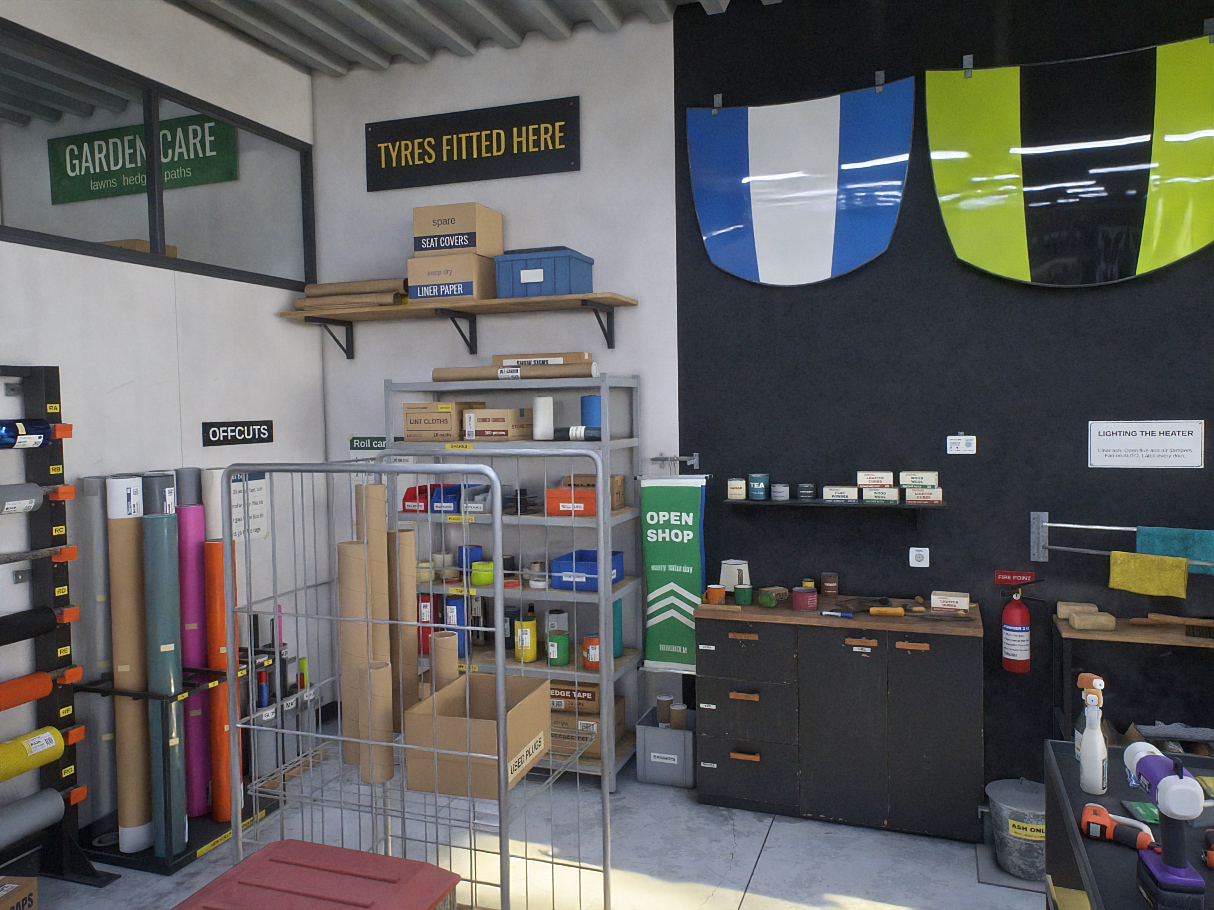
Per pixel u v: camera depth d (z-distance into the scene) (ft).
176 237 18.643
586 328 15.667
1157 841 6.530
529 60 15.785
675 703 14.657
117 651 12.181
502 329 16.220
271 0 13.936
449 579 15.442
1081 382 13.101
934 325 13.736
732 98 14.613
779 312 14.520
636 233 15.274
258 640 15.292
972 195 13.255
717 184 14.510
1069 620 12.592
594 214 15.515
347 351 17.245
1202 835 6.616
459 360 16.549
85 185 19.333
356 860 6.812
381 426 17.191
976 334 13.543
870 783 12.785
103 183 19.161
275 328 16.326
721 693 13.461
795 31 14.227
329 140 17.268
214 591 12.986
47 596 11.848
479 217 15.190
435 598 15.504
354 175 17.118
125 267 13.356
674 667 14.871
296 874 6.625
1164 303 12.707
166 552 12.014
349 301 15.930
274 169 17.732
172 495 12.790
